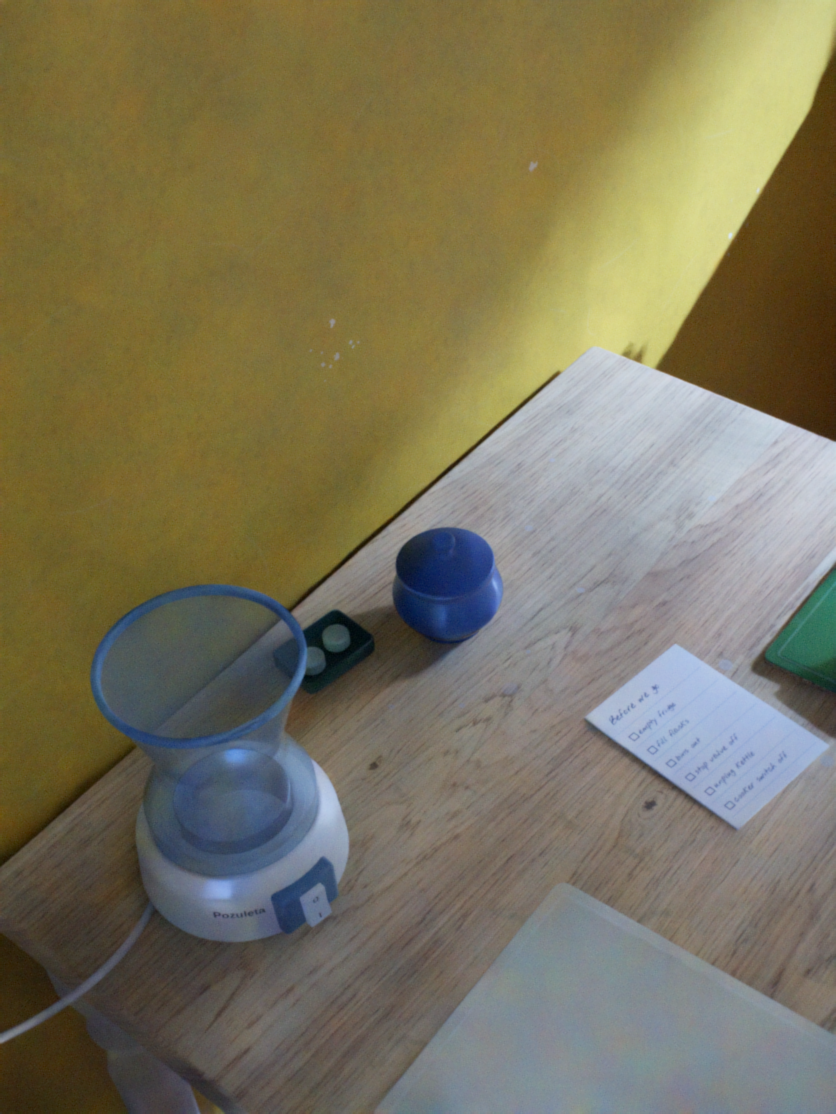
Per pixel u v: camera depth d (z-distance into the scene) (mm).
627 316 1622
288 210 1144
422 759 1209
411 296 1309
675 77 1498
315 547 1352
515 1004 1049
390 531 1391
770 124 1696
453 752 1211
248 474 1236
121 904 1139
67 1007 1347
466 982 1071
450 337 1380
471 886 1125
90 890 1150
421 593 1240
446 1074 1018
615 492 1402
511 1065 1019
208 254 1098
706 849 1130
